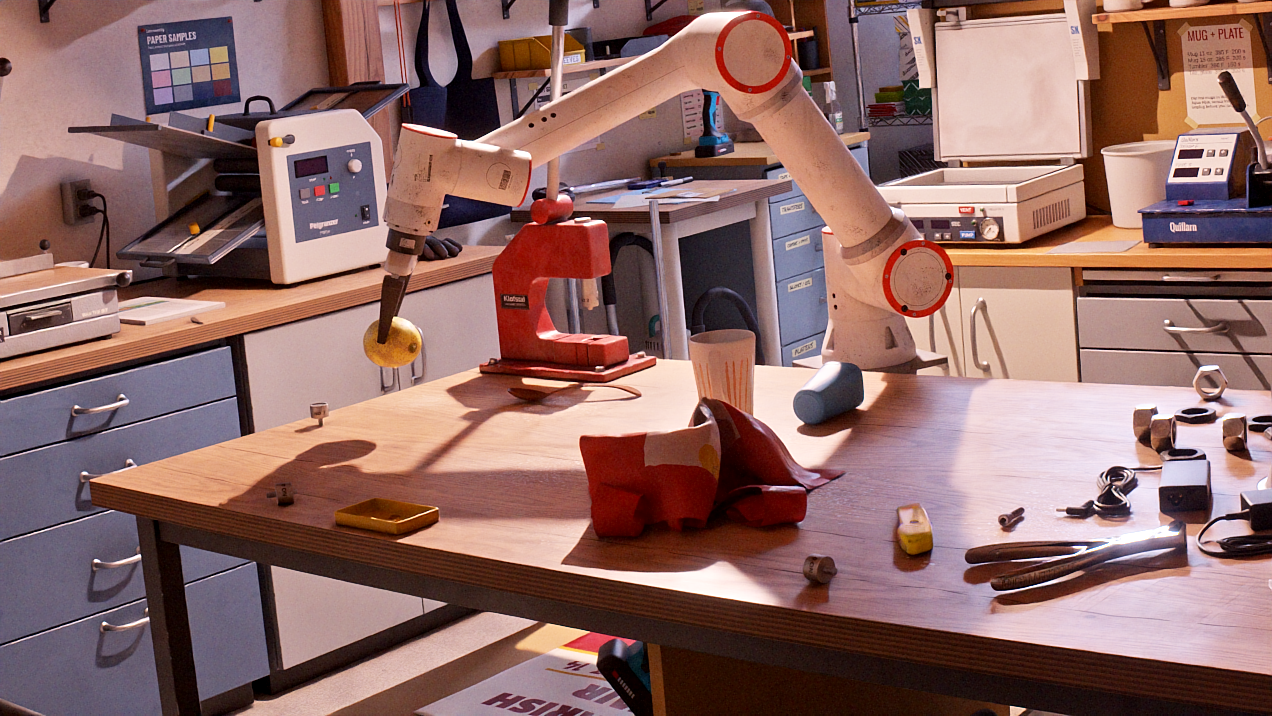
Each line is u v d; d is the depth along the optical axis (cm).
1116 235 362.6
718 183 566.7
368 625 416.4
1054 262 351.1
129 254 439.6
